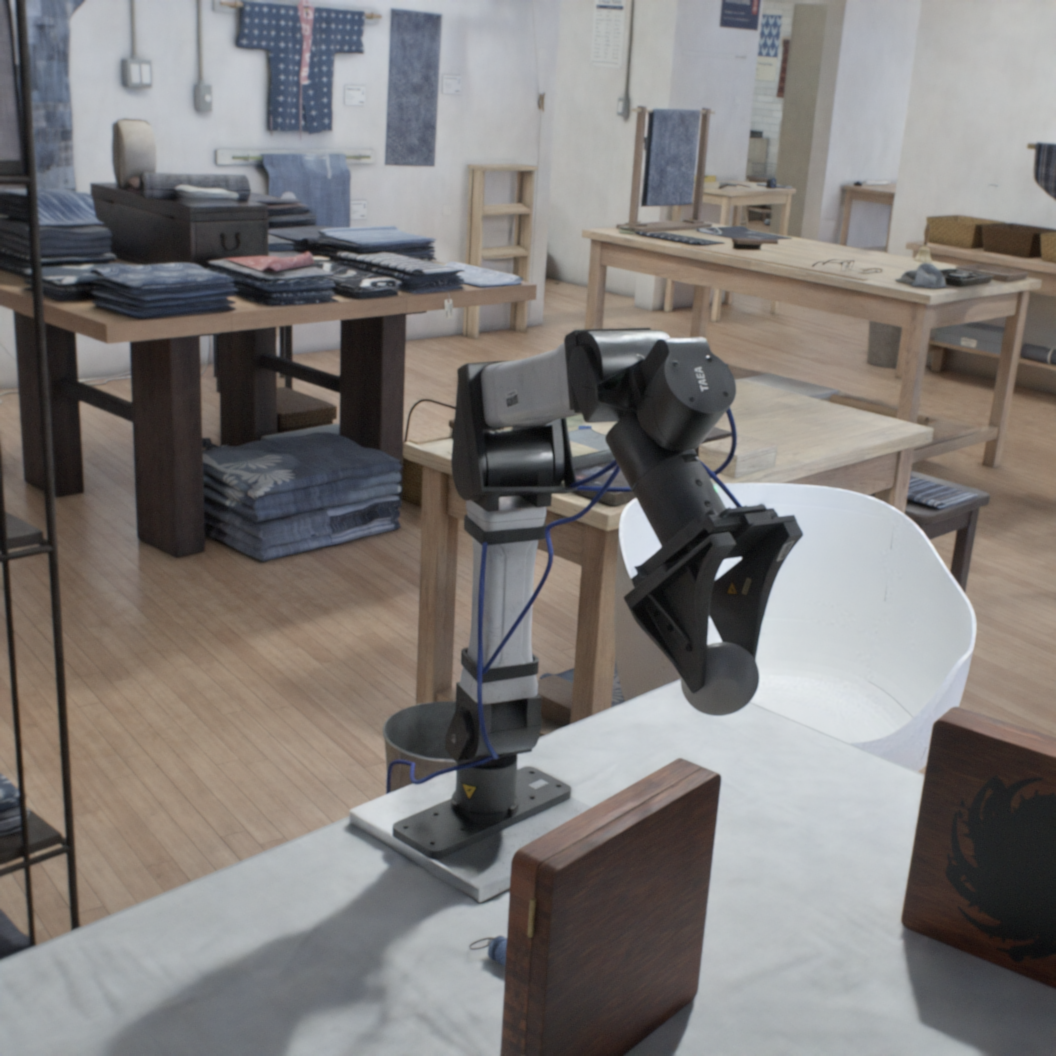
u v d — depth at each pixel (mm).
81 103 6210
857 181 10529
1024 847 1306
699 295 7175
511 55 7903
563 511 2825
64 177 6174
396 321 4906
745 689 1075
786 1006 1270
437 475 3107
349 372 5043
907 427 3581
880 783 1677
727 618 1127
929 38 7928
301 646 3960
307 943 1305
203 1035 1178
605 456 3055
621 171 9666
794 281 5861
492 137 7966
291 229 5376
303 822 3094
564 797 1546
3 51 5876
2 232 4411
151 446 4485
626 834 1100
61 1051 1148
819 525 2755
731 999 1274
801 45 10626
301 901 1367
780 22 14368
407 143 7545
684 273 6234
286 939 1309
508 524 1358
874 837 1559
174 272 4082
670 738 1746
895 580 2706
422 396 6746
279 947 1297
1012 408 7435
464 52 7659
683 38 8875
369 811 1498
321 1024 1202
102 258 4424
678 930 1210
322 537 4701
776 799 1622
